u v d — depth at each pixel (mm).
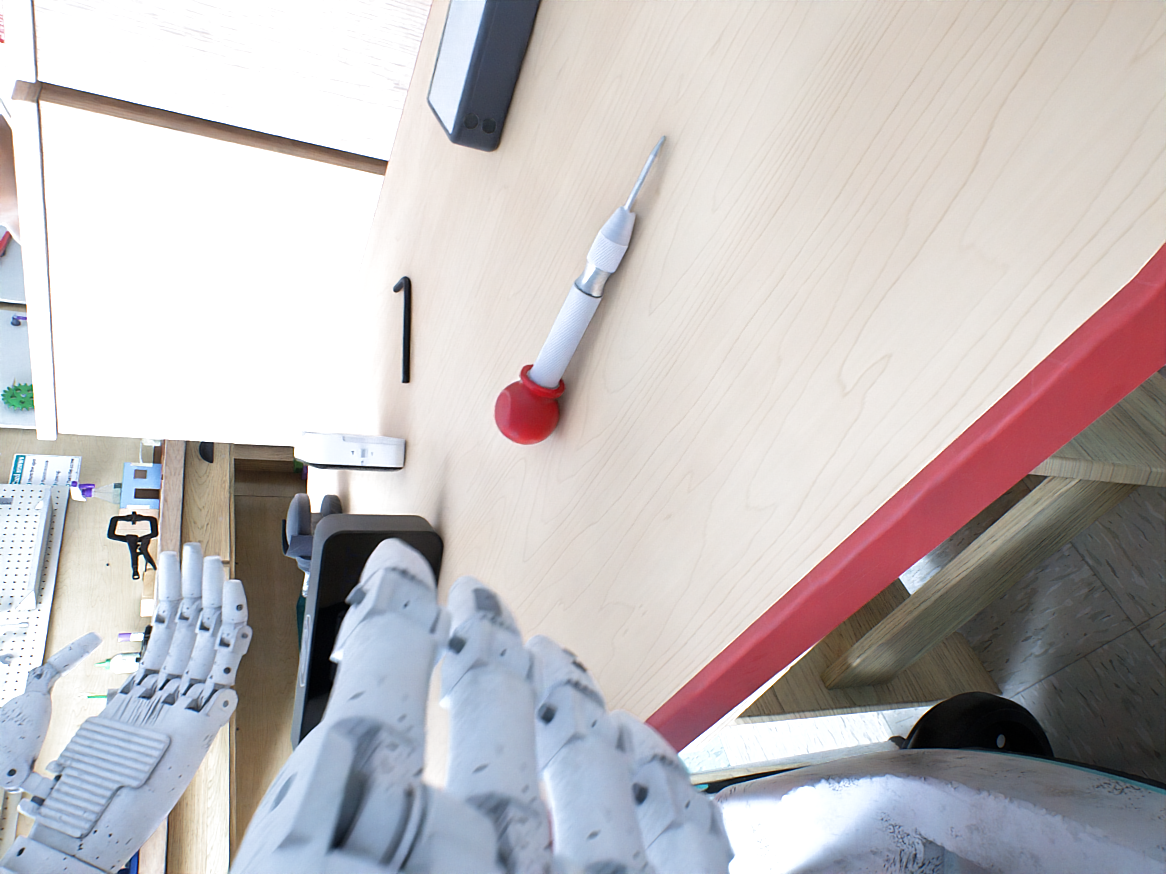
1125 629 705
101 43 603
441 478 498
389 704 102
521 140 417
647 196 302
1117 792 469
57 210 693
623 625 298
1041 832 445
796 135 232
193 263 767
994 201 174
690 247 275
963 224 181
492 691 123
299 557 716
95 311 780
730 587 245
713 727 618
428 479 521
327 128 699
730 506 247
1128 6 152
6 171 785
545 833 101
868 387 202
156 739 422
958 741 675
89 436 2910
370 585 132
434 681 485
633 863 109
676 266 282
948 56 187
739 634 240
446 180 529
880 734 928
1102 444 501
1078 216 158
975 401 175
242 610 459
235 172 708
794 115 233
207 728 435
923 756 575
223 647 456
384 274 665
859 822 536
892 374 196
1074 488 536
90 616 2492
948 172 185
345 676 108
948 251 184
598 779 122
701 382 264
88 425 889
